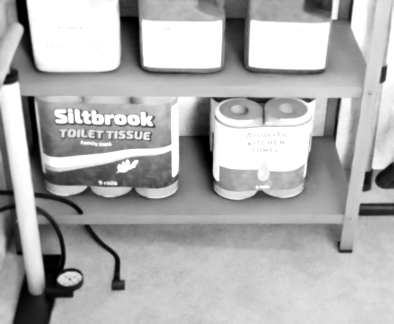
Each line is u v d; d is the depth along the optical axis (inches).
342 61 70.50
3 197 74.77
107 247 75.69
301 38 66.11
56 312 69.28
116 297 71.05
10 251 75.66
